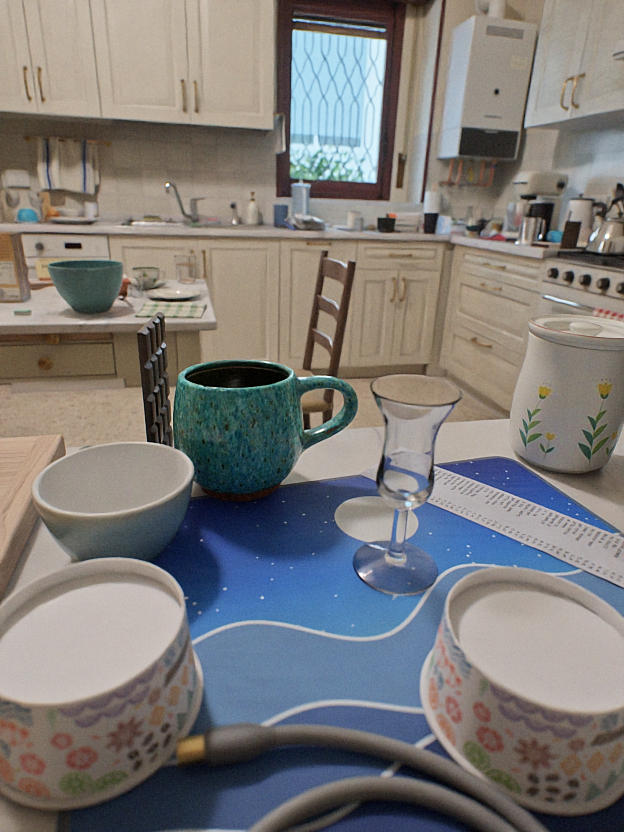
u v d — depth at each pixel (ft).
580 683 0.651
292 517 1.185
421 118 11.395
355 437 1.619
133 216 10.432
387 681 0.788
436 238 10.063
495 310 8.967
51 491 1.016
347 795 0.617
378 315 10.461
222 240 9.250
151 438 1.251
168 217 10.584
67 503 1.057
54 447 1.341
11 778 0.616
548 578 0.801
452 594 0.761
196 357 4.622
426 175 11.477
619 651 0.701
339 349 5.387
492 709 0.625
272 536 1.116
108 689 0.587
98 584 0.784
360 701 0.755
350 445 1.564
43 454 1.300
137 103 8.902
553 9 8.453
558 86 8.415
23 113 8.682
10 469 1.227
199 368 1.301
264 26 8.882
